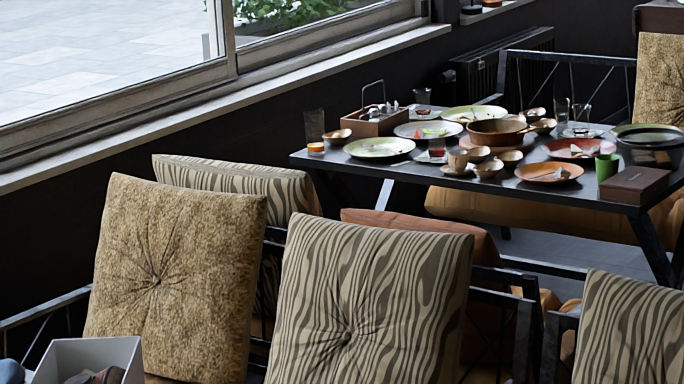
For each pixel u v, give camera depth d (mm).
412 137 4581
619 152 4314
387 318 3060
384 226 3433
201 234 3420
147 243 3510
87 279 4247
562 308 3844
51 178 4069
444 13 5824
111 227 3592
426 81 5772
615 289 2743
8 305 3991
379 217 3464
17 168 4022
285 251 3297
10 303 3997
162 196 3525
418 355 3022
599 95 7246
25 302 4045
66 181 4121
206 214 3429
